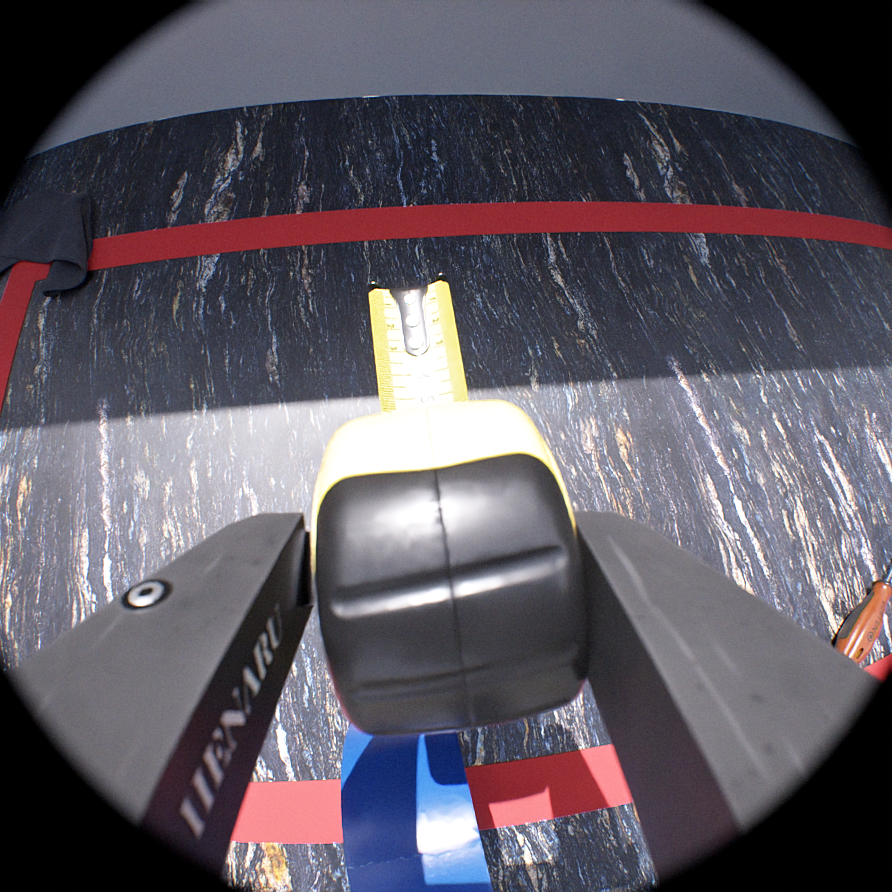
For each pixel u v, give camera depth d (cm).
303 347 32.2
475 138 41.1
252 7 32.3
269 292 33.7
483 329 33.5
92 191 37.2
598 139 42.2
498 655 7.1
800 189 42.3
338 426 30.2
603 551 8.2
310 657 25.2
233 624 6.3
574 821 22.7
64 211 34.0
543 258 36.2
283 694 24.4
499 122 42.2
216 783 5.1
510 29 37.4
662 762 5.2
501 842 22.2
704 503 29.6
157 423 29.7
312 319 33.1
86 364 30.9
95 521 27.1
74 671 5.1
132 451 28.9
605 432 31.1
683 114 45.1
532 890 21.1
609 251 36.9
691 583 7.3
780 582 27.9
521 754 23.9
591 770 23.7
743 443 31.3
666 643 6.0
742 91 43.3
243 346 32.0
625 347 33.6
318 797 22.6
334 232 36.1
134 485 28.1
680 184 40.6
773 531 29.1
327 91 41.7
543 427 31.0
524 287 35.0
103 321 32.3
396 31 36.8
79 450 28.7
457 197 38.1
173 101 39.5
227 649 5.8
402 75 41.0
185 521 27.5
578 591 7.4
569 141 41.7
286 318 33.0
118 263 34.2
